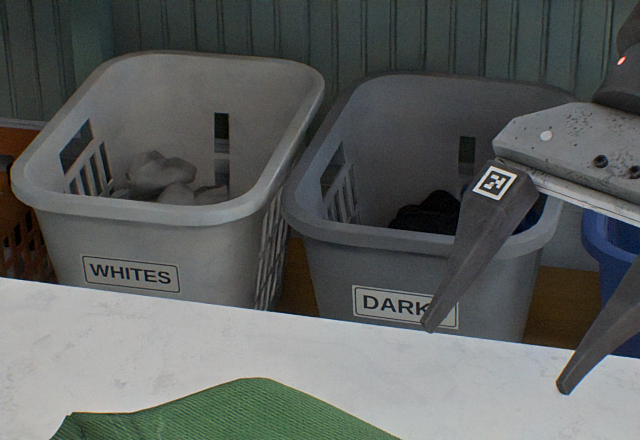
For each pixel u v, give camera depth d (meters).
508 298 1.761
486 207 0.723
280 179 1.858
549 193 0.729
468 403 0.920
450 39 2.153
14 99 2.370
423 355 0.964
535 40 2.123
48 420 0.911
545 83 2.150
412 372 0.948
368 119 2.071
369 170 2.088
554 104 2.024
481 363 0.956
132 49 2.280
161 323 1.000
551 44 2.120
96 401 0.927
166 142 2.189
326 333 0.987
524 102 2.049
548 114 0.734
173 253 1.812
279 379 0.944
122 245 1.822
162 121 2.178
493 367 0.952
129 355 0.968
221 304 1.869
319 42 2.203
